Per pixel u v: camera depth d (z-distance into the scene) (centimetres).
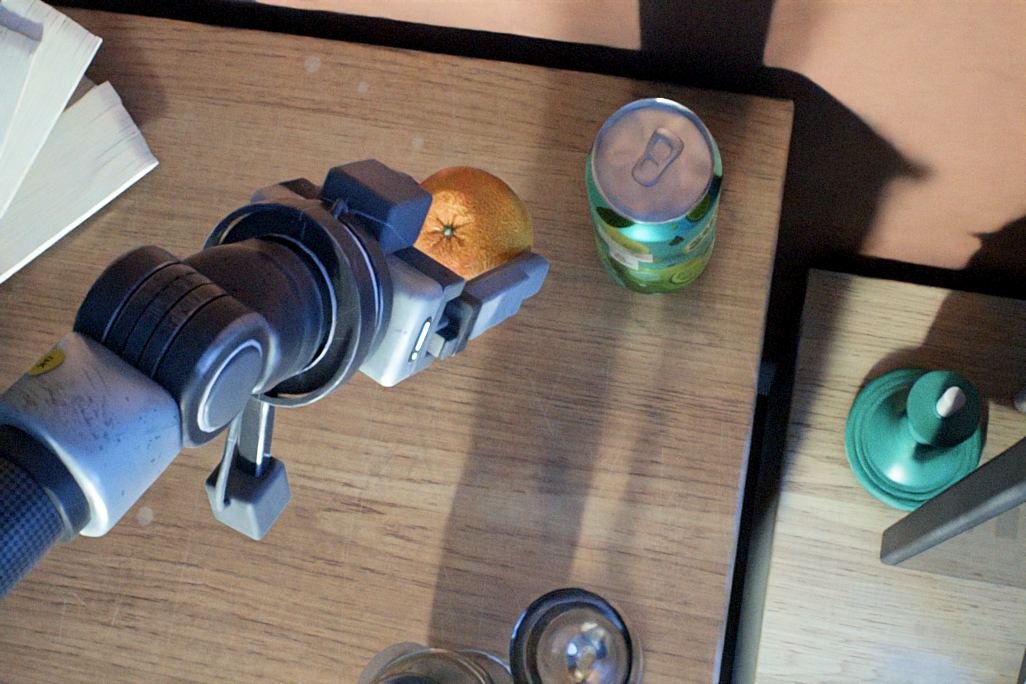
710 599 69.6
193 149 78.1
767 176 73.9
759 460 150.3
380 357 49.6
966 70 71.5
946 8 65.7
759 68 76.0
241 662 71.7
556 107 76.1
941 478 97.9
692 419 71.6
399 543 72.0
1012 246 95.6
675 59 76.9
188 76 79.1
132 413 37.6
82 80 79.5
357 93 77.6
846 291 102.5
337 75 78.0
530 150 75.7
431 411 73.3
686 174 62.9
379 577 71.8
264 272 43.4
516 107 76.3
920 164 84.7
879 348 101.3
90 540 74.0
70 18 80.7
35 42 76.5
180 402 38.9
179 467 74.2
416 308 48.7
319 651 71.3
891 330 101.5
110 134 77.8
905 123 79.3
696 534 70.3
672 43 75.0
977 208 90.0
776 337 132.4
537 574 70.9
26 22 76.9
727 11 70.2
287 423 74.1
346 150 77.0
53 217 77.1
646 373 72.4
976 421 87.6
